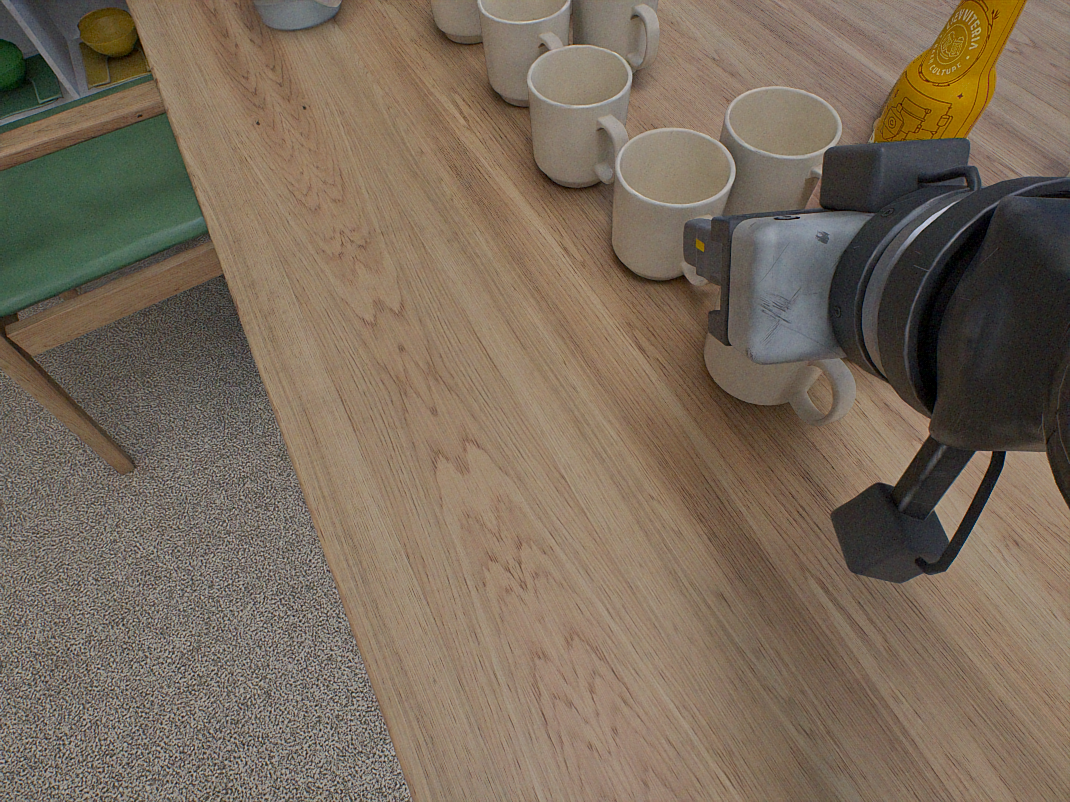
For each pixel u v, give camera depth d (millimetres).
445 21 631
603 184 539
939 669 337
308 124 596
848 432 410
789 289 200
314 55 655
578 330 461
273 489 1230
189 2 719
